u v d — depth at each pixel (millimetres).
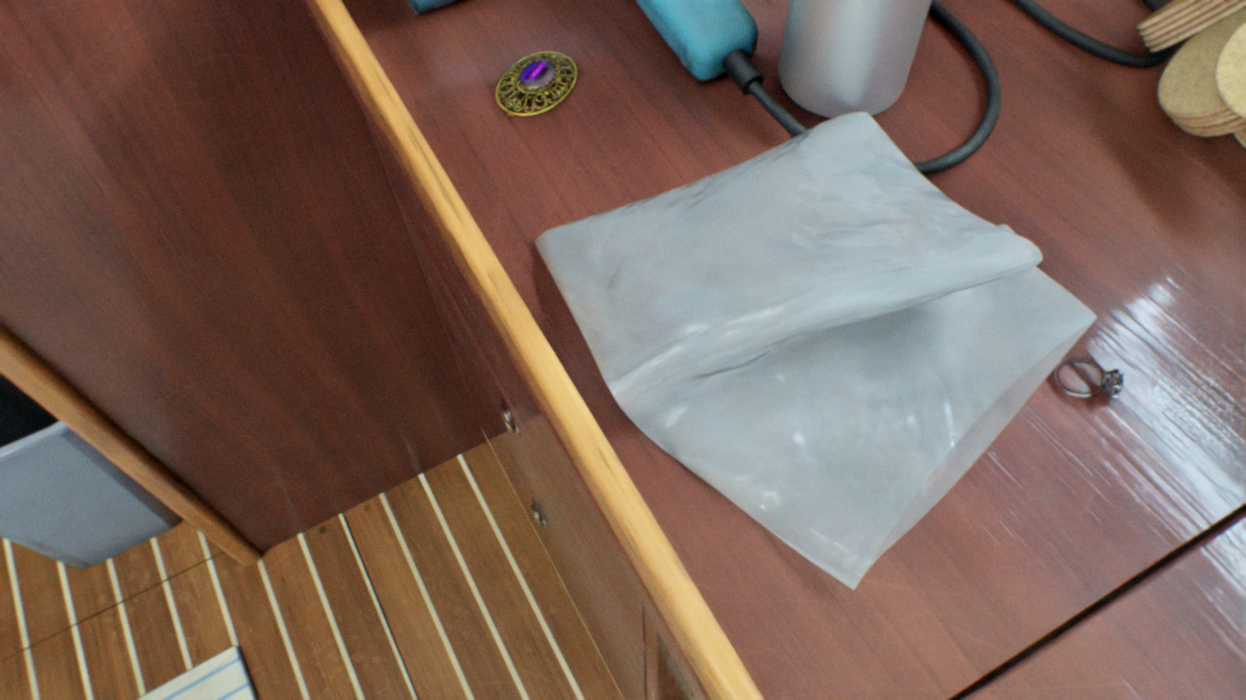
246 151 659
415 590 1082
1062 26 482
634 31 498
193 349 786
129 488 1016
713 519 346
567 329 394
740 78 449
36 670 1042
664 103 468
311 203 728
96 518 1028
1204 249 410
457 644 1047
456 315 716
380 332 899
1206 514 343
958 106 461
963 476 353
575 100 470
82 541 1050
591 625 885
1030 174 436
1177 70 448
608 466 327
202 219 686
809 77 437
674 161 446
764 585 332
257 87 624
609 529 345
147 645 1055
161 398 813
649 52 489
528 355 353
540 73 466
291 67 626
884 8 393
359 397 966
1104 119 454
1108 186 431
